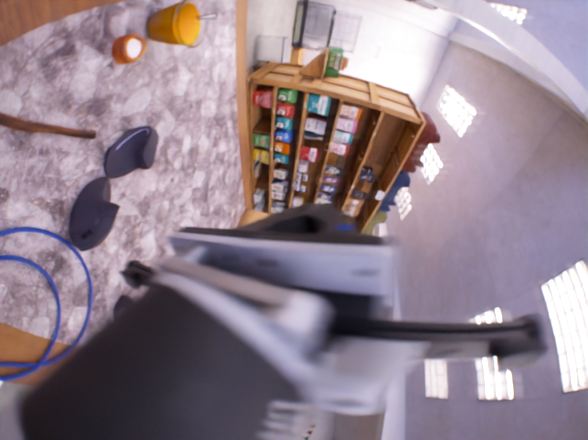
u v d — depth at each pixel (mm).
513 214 1897
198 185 593
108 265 292
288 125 2363
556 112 1196
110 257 297
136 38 197
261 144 2636
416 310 3646
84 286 235
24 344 104
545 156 1426
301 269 59
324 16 3239
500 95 2020
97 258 264
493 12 625
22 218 122
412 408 2742
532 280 1482
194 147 516
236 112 707
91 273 251
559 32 812
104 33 157
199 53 388
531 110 1545
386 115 2333
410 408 2792
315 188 3517
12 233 108
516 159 1865
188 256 64
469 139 2768
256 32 1918
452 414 1874
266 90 2177
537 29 1094
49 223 165
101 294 275
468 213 2742
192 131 484
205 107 505
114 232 301
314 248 56
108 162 251
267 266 63
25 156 114
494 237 2175
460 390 1960
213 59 451
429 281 3462
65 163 177
